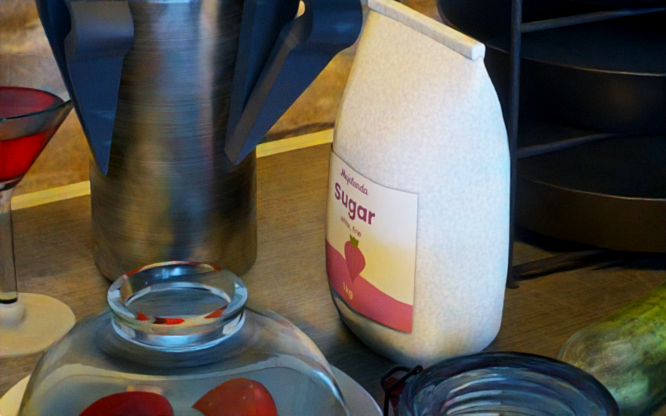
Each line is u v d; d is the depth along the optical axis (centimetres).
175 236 91.5
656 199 91.1
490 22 107.5
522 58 91.1
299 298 93.0
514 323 90.4
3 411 78.4
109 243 93.4
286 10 55.4
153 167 89.7
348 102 84.0
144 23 86.1
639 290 94.4
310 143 115.3
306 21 51.7
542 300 93.1
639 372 78.1
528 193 95.0
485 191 80.9
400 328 83.2
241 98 55.6
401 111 80.1
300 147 114.8
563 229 95.8
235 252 94.1
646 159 107.3
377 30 84.1
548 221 96.0
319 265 97.1
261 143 114.7
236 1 87.7
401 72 81.1
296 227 102.2
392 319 83.2
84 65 49.4
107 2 48.2
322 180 109.3
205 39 87.1
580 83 90.1
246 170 93.0
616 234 94.1
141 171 89.9
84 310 91.2
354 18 52.1
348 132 83.4
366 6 114.7
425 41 80.7
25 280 94.7
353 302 85.3
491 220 81.7
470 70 77.8
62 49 51.8
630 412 78.2
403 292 82.2
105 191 92.1
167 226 91.2
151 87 87.6
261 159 112.7
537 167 106.3
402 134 79.9
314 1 51.5
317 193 107.2
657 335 79.8
